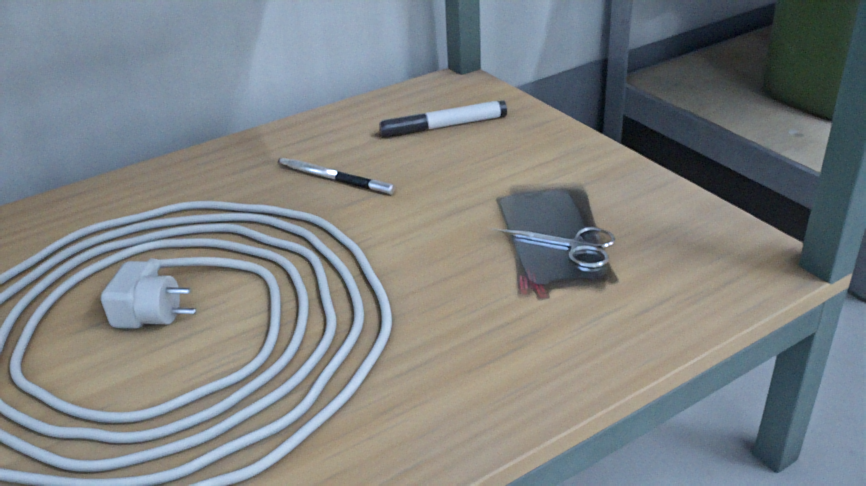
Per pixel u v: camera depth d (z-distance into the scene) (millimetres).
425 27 1028
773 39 1096
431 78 998
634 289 654
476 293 660
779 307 628
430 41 1041
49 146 848
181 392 586
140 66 861
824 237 637
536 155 835
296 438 537
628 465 789
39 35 795
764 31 1328
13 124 819
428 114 882
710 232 712
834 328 691
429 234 730
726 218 728
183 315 655
